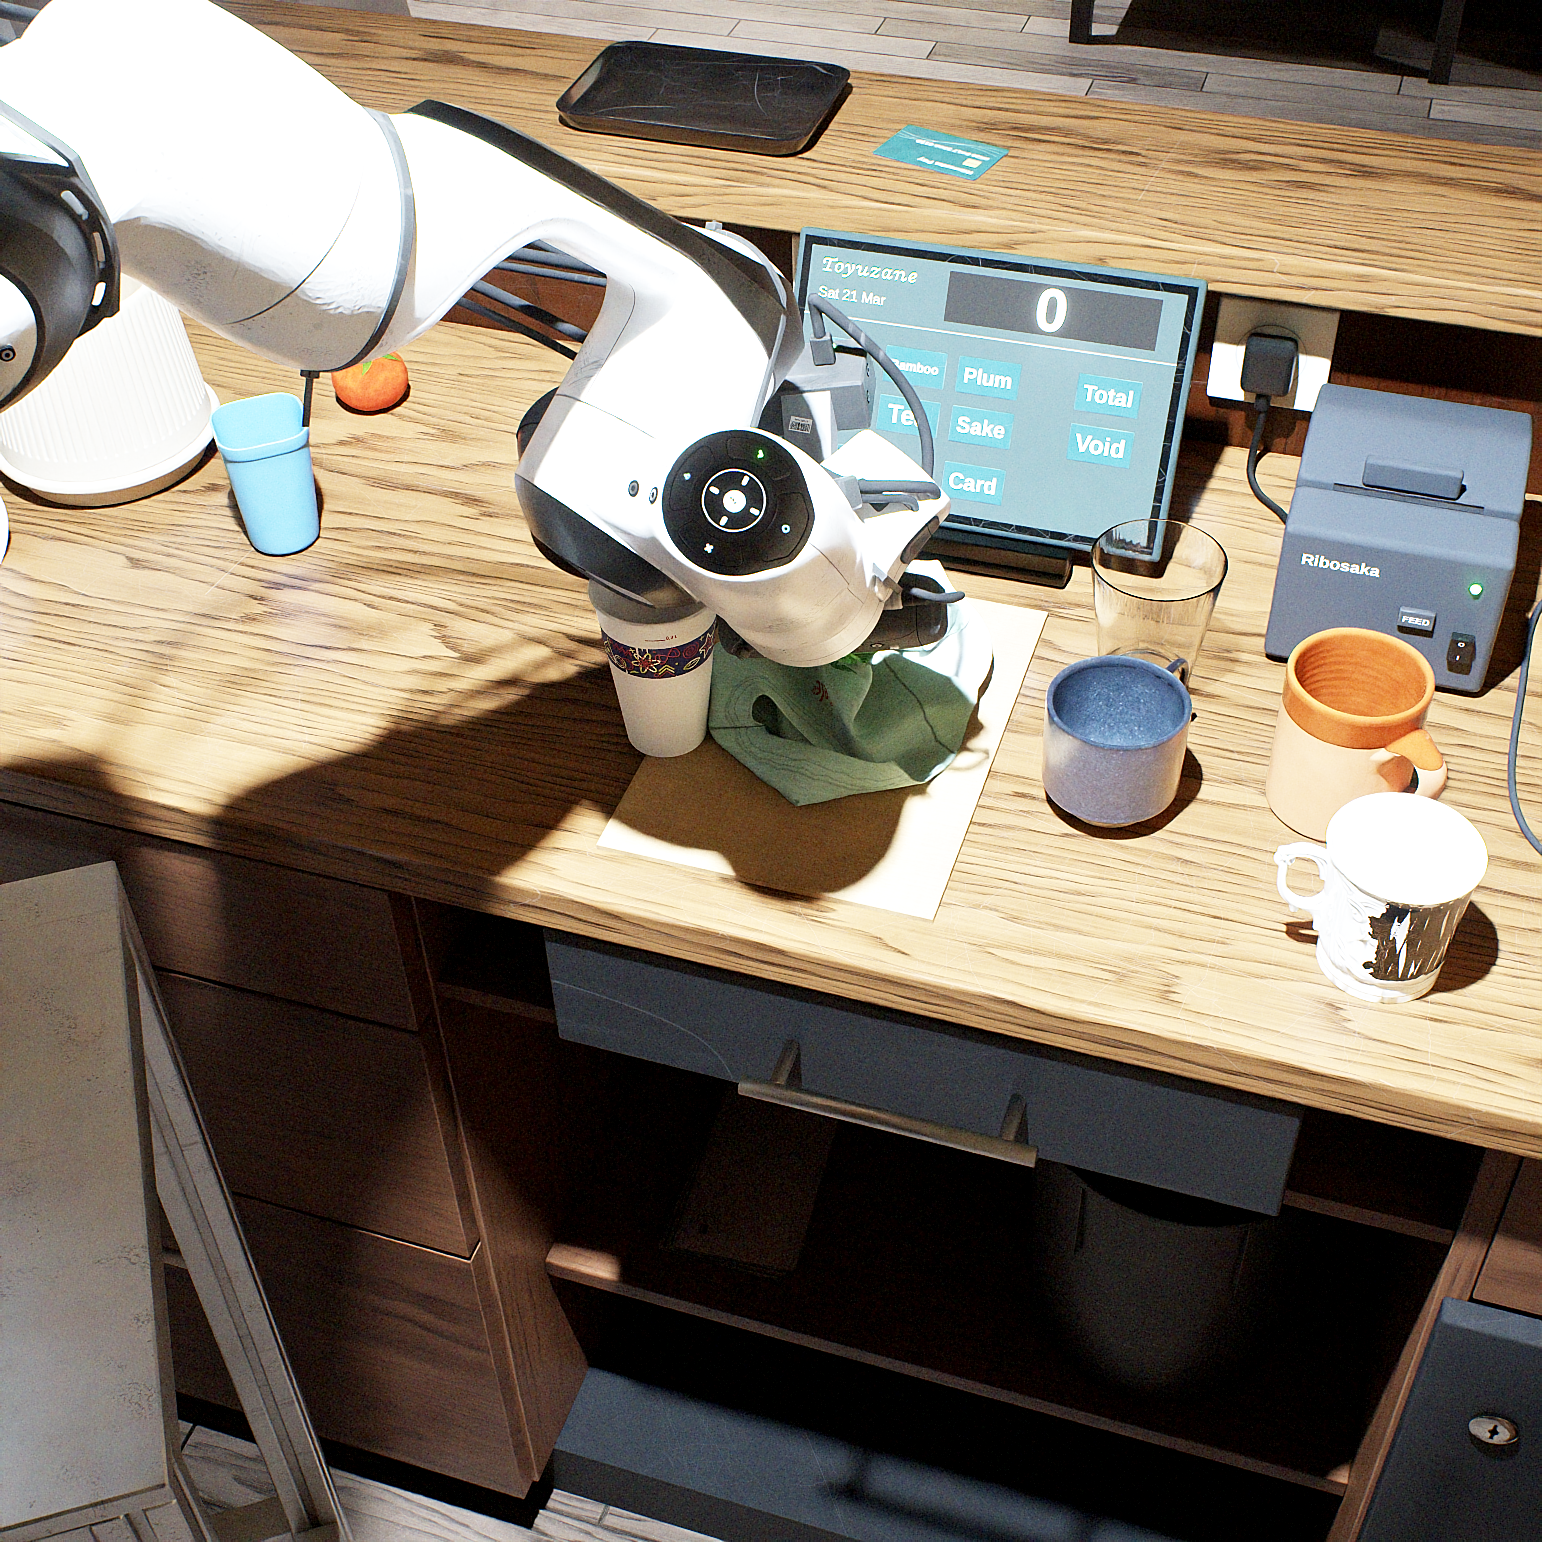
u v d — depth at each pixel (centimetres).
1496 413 134.9
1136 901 118.9
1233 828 123.1
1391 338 143.2
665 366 99.3
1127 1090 116.4
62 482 147.8
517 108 155.6
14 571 144.8
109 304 74.7
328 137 78.6
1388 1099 109.4
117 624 140.1
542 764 128.7
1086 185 144.4
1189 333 134.2
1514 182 143.3
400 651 137.2
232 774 128.7
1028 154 148.1
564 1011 128.7
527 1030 154.7
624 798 125.7
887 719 126.5
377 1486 189.6
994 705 131.2
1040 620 137.5
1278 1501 178.0
